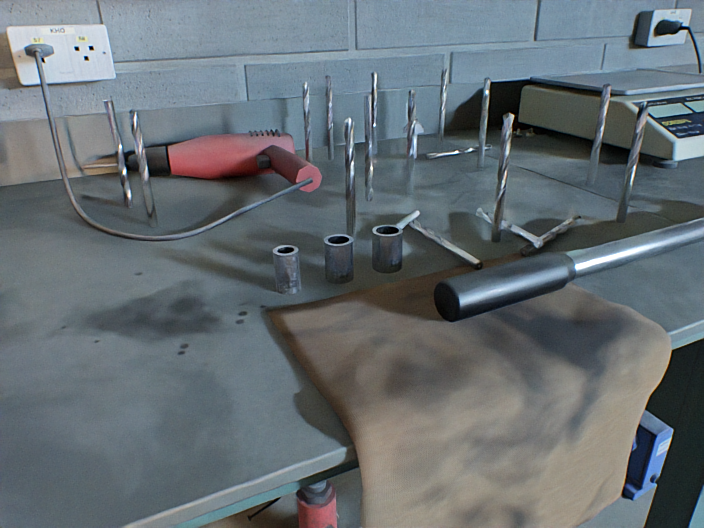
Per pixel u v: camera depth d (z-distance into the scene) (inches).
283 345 15.95
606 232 23.38
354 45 37.13
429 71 40.22
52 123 26.13
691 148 31.14
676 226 21.18
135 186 30.52
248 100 35.45
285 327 16.71
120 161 25.98
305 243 22.80
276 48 34.87
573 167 32.66
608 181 30.01
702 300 17.96
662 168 32.15
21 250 22.59
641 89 33.65
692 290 18.59
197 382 14.43
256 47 34.32
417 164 33.81
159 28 31.62
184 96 33.63
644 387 16.19
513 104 44.12
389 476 12.57
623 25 46.30
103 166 30.15
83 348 15.97
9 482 11.47
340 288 19.12
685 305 17.69
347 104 37.98
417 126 33.88
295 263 18.43
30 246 22.96
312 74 36.56
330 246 18.88
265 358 15.37
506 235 23.25
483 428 13.44
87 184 31.01
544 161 33.99
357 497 41.98
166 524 10.83
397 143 39.03
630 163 23.10
